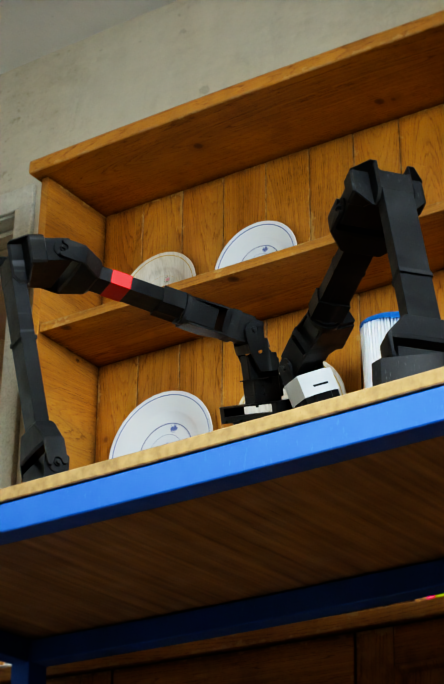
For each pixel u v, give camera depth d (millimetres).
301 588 1958
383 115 2833
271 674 2058
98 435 2957
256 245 2907
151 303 2186
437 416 1395
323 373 2143
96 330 2880
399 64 2690
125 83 3348
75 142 3366
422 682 1935
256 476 1517
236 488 1647
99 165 2998
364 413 1445
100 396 2992
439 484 1633
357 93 2772
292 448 1481
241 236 2923
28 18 3417
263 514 1719
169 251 3034
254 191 2969
